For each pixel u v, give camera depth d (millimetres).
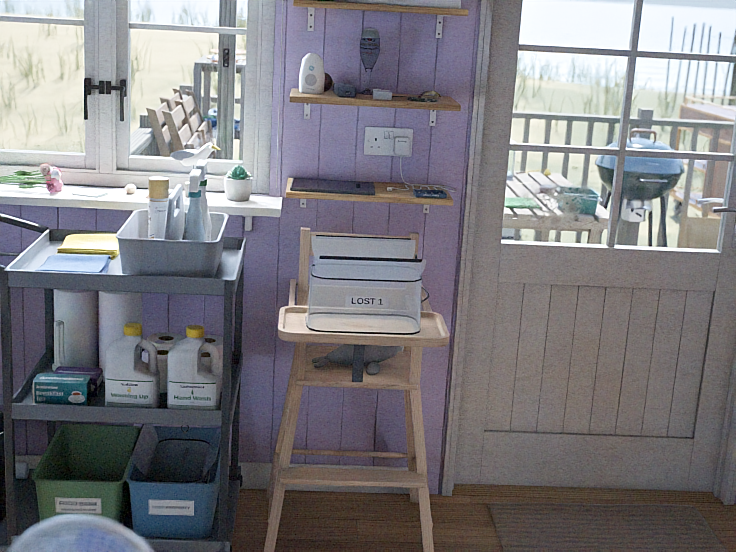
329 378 3040
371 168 3348
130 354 2803
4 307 2706
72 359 3086
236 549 3215
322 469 3038
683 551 3347
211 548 2901
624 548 3344
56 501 2904
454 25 3248
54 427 3279
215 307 3440
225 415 2807
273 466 3364
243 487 3594
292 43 3240
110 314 3061
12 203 3144
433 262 3435
